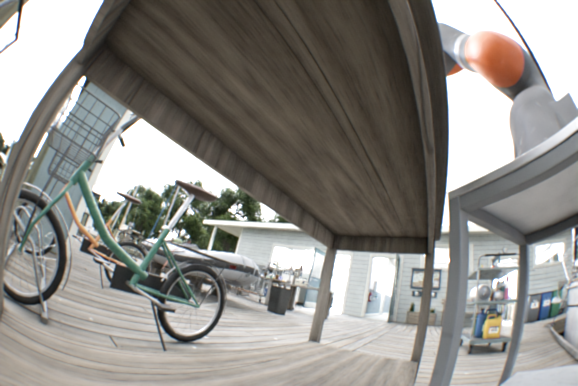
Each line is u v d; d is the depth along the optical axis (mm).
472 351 1728
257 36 321
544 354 656
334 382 521
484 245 5719
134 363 337
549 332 1308
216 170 635
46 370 129
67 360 202
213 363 499
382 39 278
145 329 1131
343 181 704
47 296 590
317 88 402
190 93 474
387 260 11080
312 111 461
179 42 345
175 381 337
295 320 3556
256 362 593
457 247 309
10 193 200
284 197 890
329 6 252
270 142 599
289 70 376
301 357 739
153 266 4039
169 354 460
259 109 489
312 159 631
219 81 429
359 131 483
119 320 1075
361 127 469
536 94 239
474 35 369
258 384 438
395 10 175
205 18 296
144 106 448
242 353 649
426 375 1146
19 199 530
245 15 287
